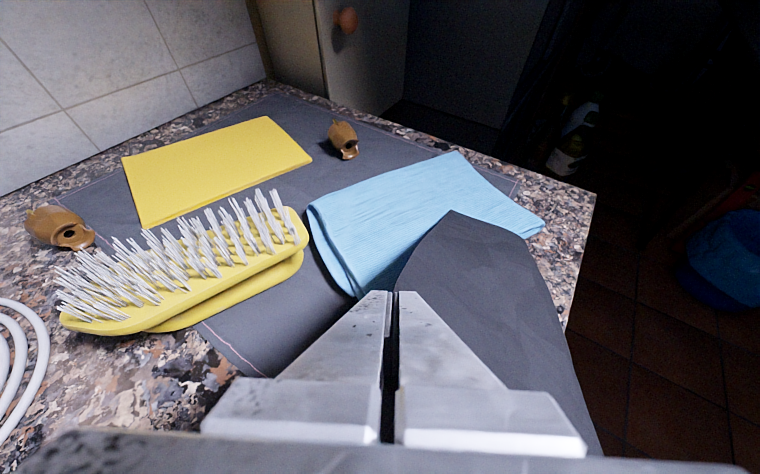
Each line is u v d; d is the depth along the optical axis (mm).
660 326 1167
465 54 652
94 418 193
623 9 2317
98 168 361
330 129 372
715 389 1021
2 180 318
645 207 1613
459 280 188
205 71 443
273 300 250
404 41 643
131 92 379
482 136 759
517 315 195
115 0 330
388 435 190
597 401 990
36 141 327
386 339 85
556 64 1341
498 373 153
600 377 1039
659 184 1745
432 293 154
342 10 430
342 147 368
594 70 2684
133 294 185
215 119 441
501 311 189
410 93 792
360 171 366
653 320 1183
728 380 1041
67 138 347
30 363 214
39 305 244
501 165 382
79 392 203
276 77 559
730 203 1214
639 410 975
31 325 233
